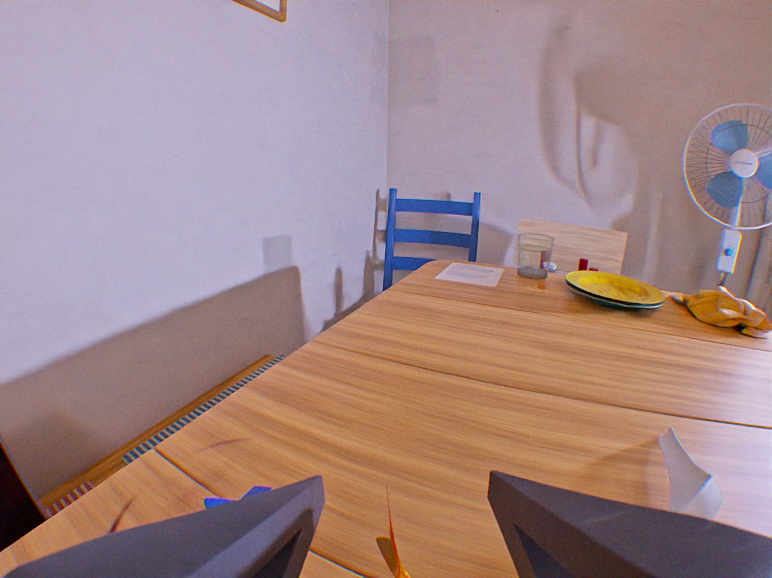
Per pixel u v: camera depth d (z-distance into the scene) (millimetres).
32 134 361
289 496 71
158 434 584
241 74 730
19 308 390
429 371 372
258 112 815
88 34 387
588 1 975
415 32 1303
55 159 407
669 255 1154
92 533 151
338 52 1061
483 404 314
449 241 1442
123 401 591
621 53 999
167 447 239
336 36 1028
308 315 1191
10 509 281
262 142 855
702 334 442
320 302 1248
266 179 899
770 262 929
